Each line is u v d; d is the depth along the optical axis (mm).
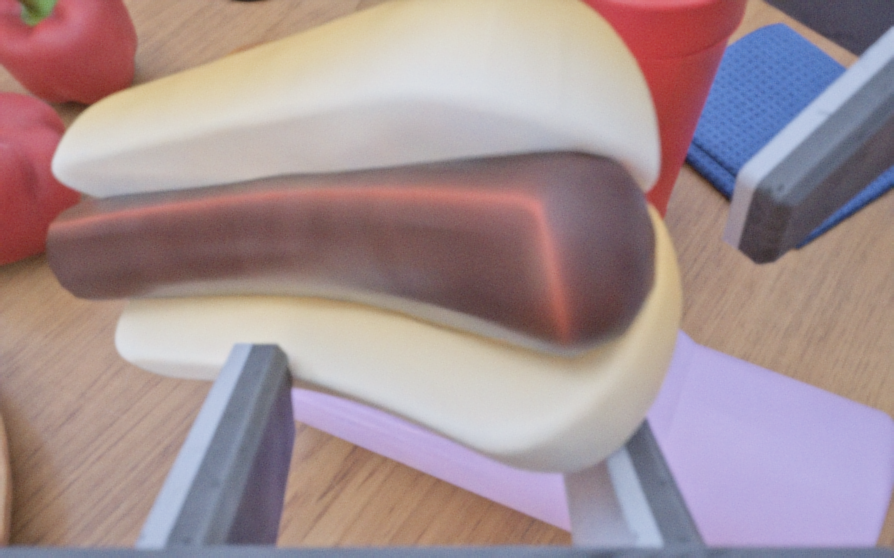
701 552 74
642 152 89
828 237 457
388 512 360
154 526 92
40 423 382
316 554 74
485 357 103
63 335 411
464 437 99
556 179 81
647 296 86
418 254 97
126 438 379
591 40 86
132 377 397
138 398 391
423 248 96
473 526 358
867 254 451
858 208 469
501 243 82
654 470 103
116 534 353
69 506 359
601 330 82
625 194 83
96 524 355
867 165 129
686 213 466
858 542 239
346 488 367
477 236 86
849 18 166
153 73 527
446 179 95
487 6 83
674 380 259
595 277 78
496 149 92
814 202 123
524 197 80
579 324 81
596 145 84
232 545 96
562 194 79
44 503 360
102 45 464
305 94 104
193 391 394
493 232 83
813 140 119
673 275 97
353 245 112
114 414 386
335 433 304
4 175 385
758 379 264
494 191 85
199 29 554
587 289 79
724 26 339
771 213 120
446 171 96
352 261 114
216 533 93
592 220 79
